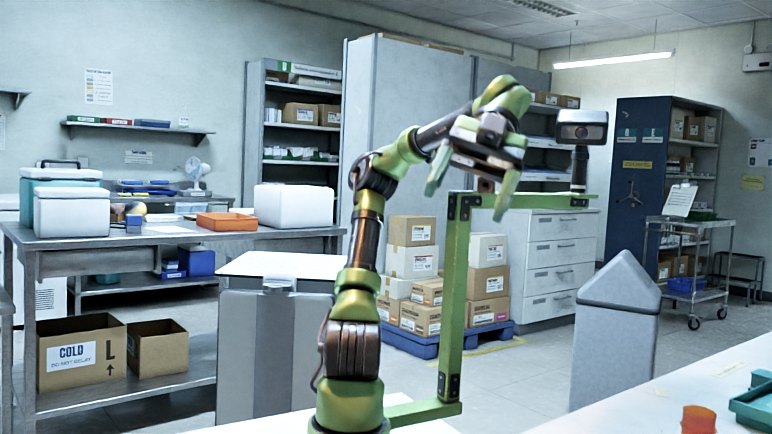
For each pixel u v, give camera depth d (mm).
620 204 6013
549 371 3657
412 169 4302
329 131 6030
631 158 5915
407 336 3854
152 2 4926
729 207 6345
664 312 5359
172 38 5057
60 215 2331
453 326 1030
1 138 4347
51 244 2260
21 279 3889
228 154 5478
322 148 6109
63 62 4555
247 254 2205
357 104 4149
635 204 5889
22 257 2621
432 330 3792
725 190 6374
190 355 3040
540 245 4387
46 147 4537
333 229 3084
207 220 2821
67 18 4544
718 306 5718
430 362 3709
